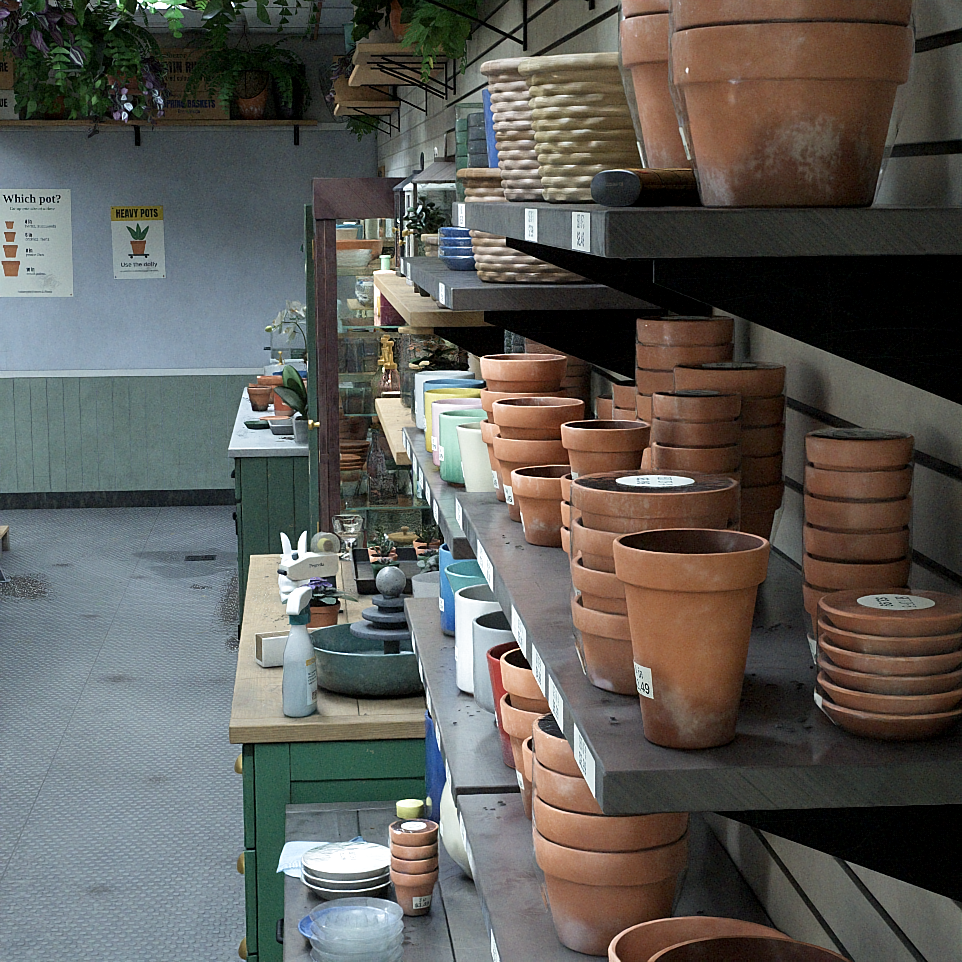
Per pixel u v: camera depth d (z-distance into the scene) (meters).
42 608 9.035
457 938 2.995
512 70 2.110
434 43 4.696
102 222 11.692
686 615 1.250
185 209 11.723
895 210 1.195
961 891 1.384
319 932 2.982
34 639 8.407
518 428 2.125
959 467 1.420
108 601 9.181
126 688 7.563
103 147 11.632
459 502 2.311
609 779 1.229
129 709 7.255
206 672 7.807
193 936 5.037
